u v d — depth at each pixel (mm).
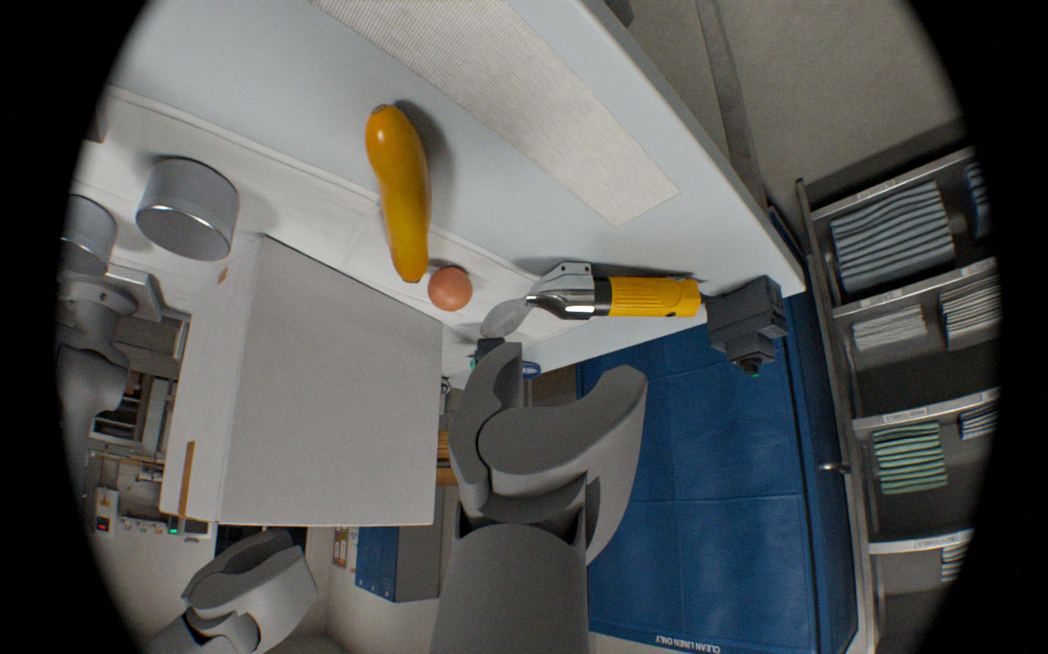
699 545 1517
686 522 1570
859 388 1707
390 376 539
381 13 230
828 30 1082
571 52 255
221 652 370
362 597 4809
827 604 1182
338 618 5233
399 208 320
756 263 477
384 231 428
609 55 256
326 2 221
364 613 4699
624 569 1725
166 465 468
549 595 153
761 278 503
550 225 419
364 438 491
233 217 358
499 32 243
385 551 3631
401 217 330
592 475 206
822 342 1816
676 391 1720
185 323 691
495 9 230
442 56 257
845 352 1745
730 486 1491
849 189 1691
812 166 1589
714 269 492
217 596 381
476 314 614
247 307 402
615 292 472
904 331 1361
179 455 442
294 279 447
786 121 1401
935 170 1267
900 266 1354
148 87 255
